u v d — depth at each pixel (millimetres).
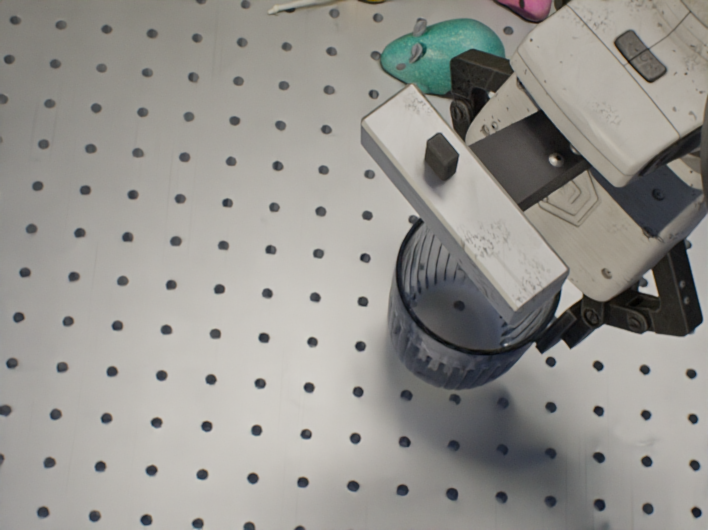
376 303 800
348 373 783
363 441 770
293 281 800
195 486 753
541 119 559
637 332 675
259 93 840
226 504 751
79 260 792
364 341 791
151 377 772
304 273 802
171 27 850
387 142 536
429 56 831
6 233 794
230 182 818
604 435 785
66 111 824
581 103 529
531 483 771
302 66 849
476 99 697
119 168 814
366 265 807
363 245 811
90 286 787
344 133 836
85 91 830
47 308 780
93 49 840
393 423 776
